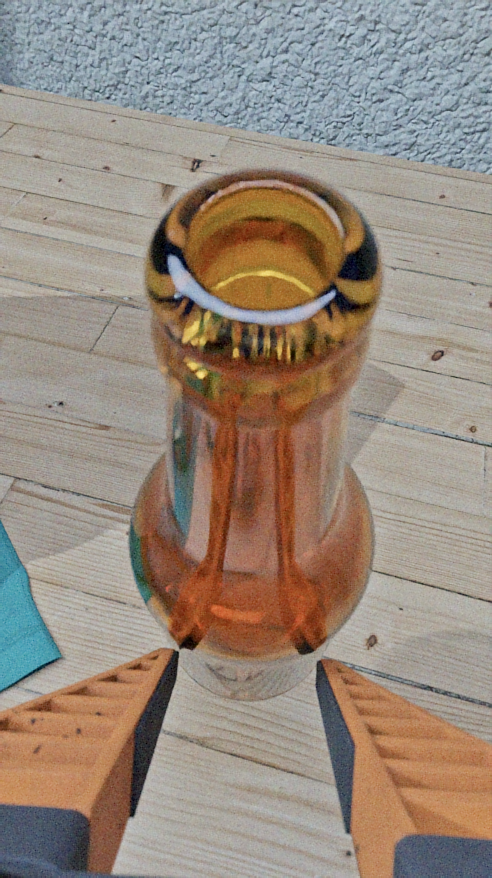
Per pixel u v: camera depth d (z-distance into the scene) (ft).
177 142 2.291
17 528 1.276
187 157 2.229
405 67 2.698
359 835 0.382
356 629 1.185
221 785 1.011
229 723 1.069
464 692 1.124
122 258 1.848
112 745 0.380
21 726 0.418
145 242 1.904
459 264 1.925
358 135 2.918
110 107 2.427
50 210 1.978
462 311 1.786
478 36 2.566
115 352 1.605
